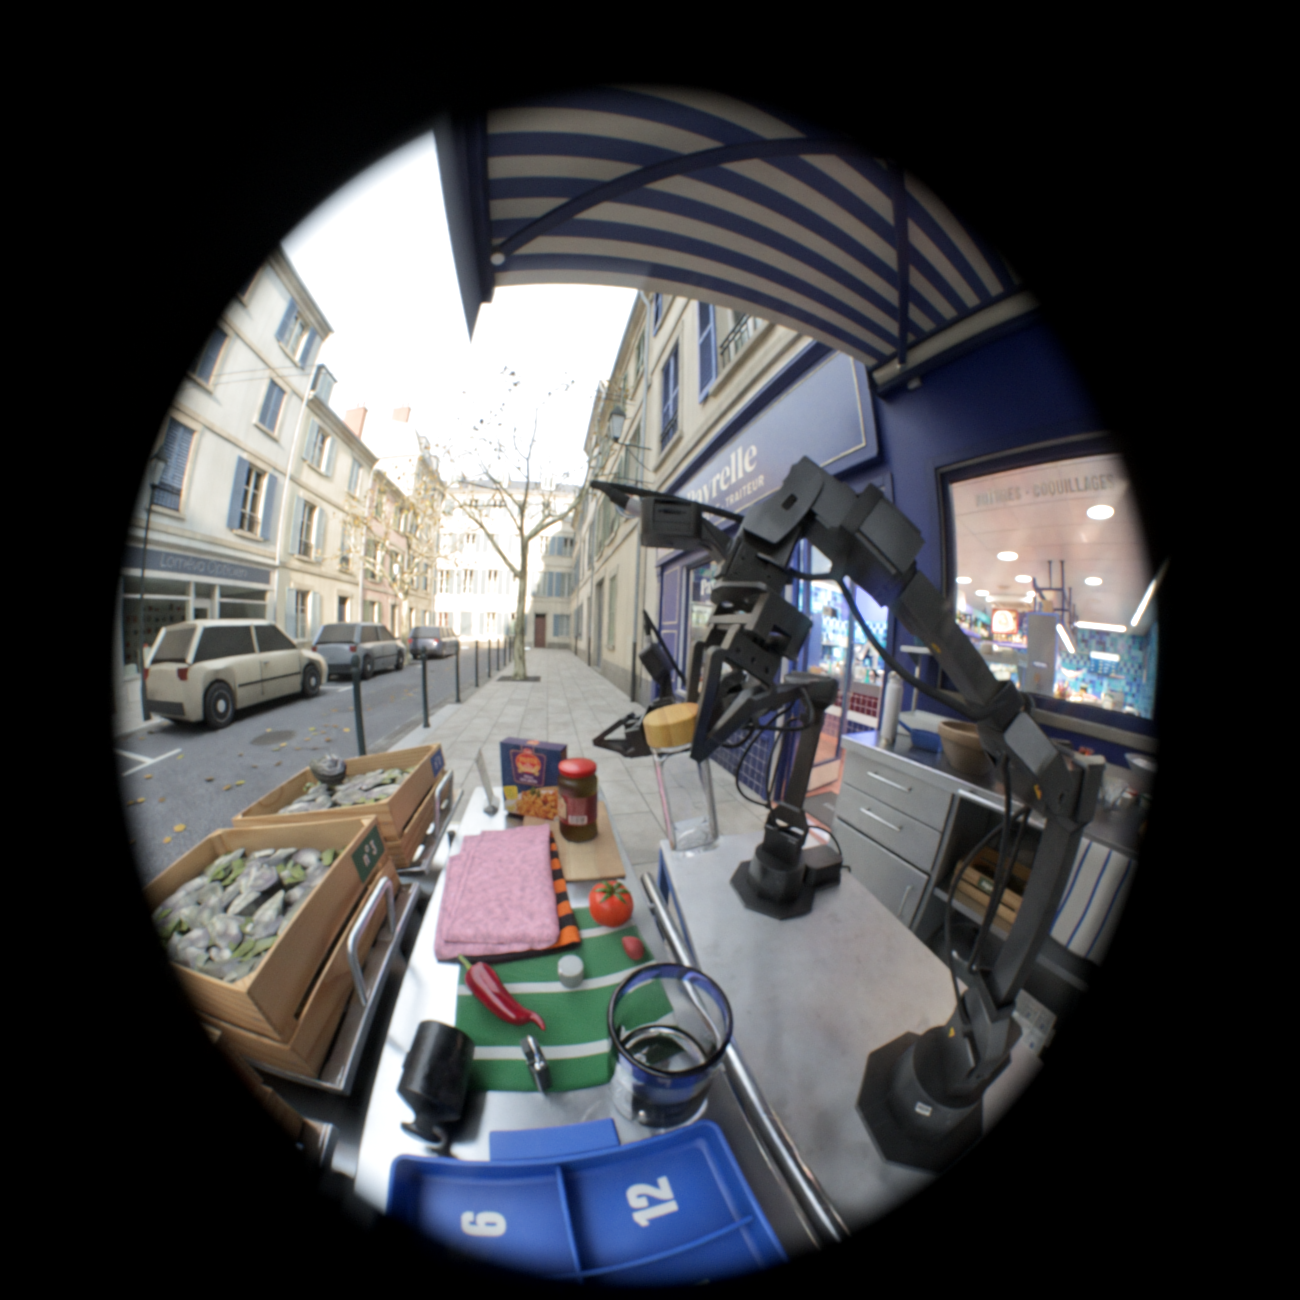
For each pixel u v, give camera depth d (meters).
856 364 1.405
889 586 0.193
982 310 0.515
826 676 0.598
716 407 3.280
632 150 0.327
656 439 5.554
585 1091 0.173
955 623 0.171
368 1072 0.166
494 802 0.621
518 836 0.515
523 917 0.339
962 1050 0.146
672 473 4.860
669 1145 0.128
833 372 1.604
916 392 1.116
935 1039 0.199
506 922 0.326
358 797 0.443
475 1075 0.166
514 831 0.531
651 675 0.469
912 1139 0.123
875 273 0.626
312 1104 0.097
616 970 0.302
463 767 2.986
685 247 0.689
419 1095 0.111
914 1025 0.278
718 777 3.207
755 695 0.215
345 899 0.232
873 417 1.399
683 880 0.716
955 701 0.175
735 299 0.939
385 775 0.535
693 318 3.740
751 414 2.593
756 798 2.750
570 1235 0.058
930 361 0.925
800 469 0.212
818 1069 0.270
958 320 0.652
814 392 1.819
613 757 3.640
